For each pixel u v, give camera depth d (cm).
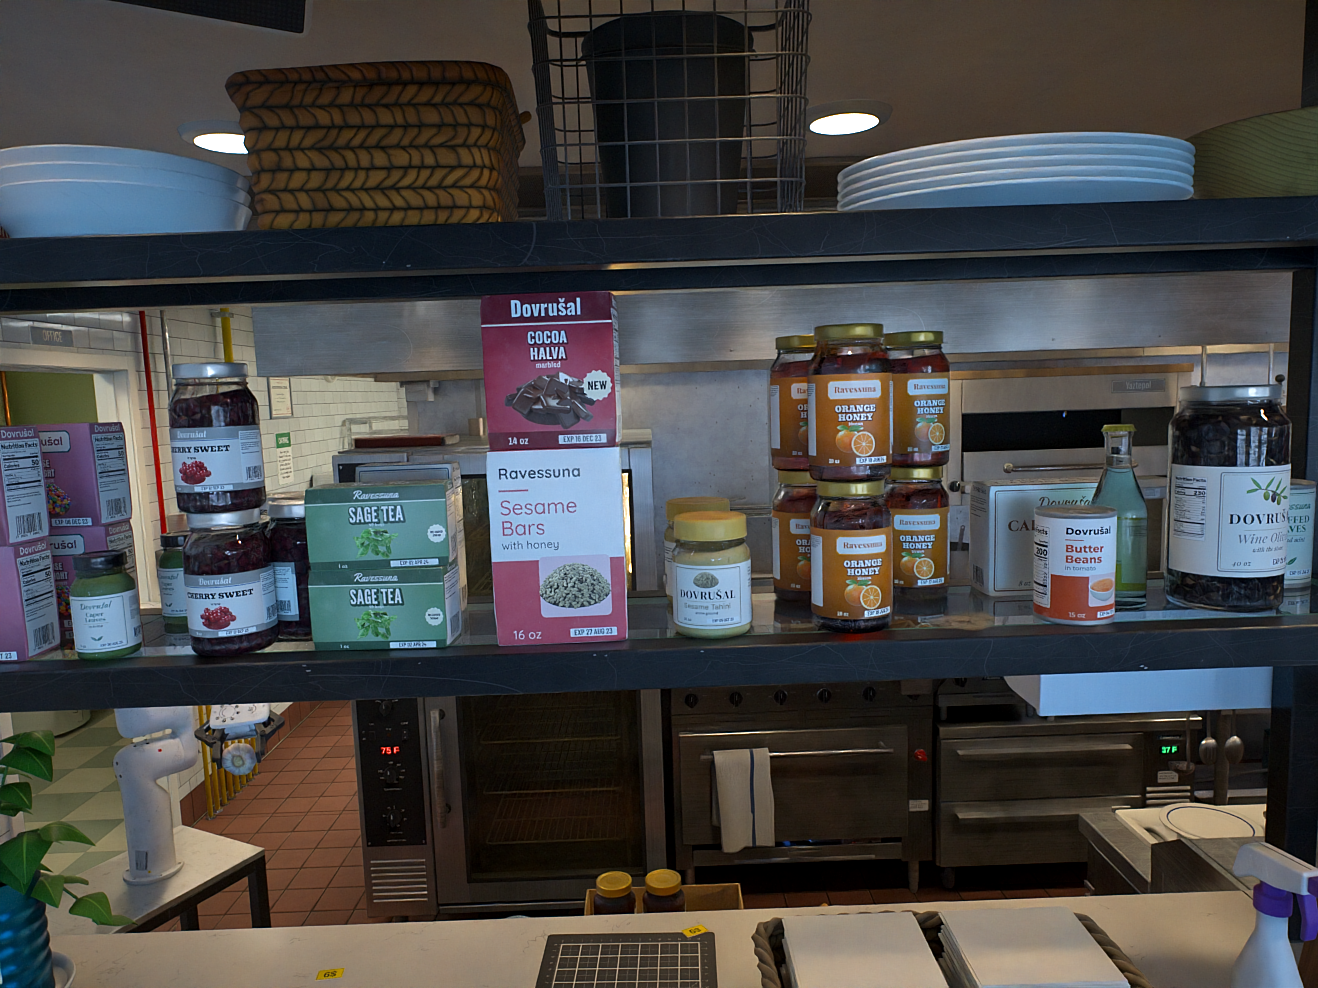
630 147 87.8
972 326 251.9
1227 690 113.4
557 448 86.5
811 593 90.7
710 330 251.2
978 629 88.1
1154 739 318.8
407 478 99.8
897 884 337.7
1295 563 100.2
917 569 100.0
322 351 250.6
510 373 85.1
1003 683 316.1
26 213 82.1
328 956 117.1
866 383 84.6
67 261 80.3
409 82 79.8
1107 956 94.9
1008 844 320.1
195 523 86.4
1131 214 80.9
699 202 88.4
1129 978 94.1
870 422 85.1
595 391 85.0
